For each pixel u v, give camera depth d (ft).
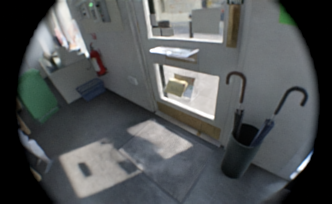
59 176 3.912
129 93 6.559
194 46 3.063
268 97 2.404
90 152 4.621
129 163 4.135
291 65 1.864
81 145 4.922
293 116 2.231
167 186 3.436
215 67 3.009
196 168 3.732
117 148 4.649
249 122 2.993
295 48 1.696
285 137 2.545
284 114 2.341
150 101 5.636
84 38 6.665
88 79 8.056
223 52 2.695
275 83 2.188
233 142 2.663
